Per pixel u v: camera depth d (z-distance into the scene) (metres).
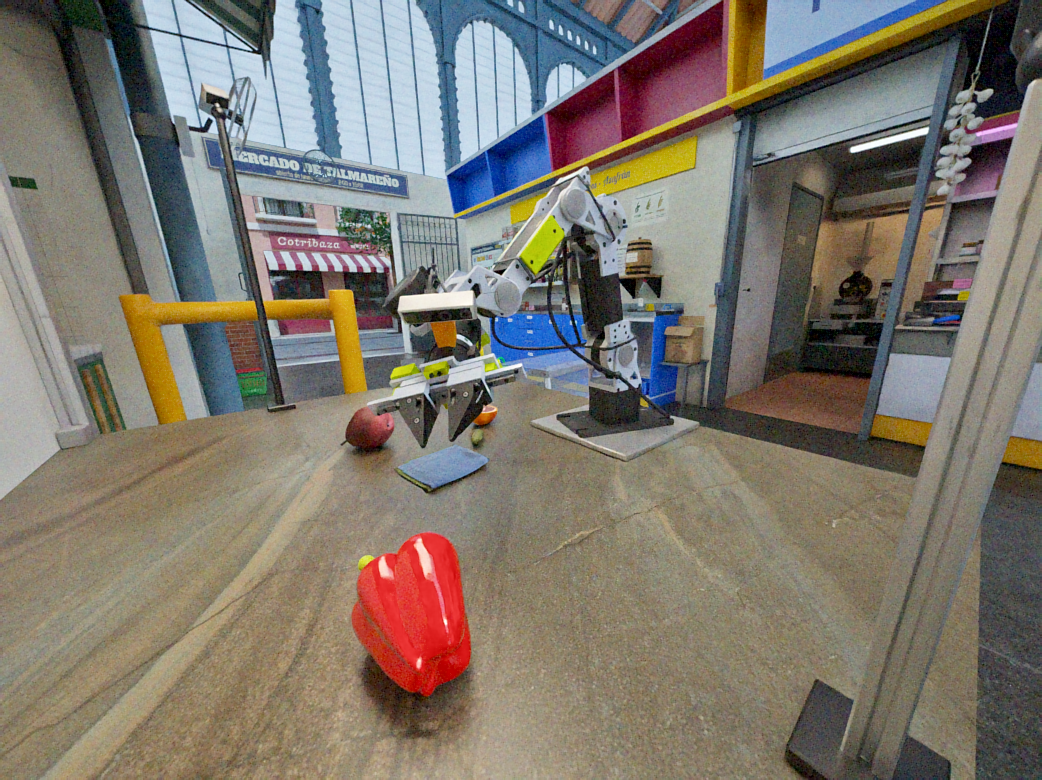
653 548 0.385
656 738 0.219
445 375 0.429
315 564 0.375
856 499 0.467
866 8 2.036
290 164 5.816
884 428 2.546
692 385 3.499
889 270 4.497
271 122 5.811
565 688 0.249
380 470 0.584
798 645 0.275
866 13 2.042
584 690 0.247
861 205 4.121
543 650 0.276
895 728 0.180
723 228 3.034
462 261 8.013
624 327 0.661
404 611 0.239
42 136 1.727
